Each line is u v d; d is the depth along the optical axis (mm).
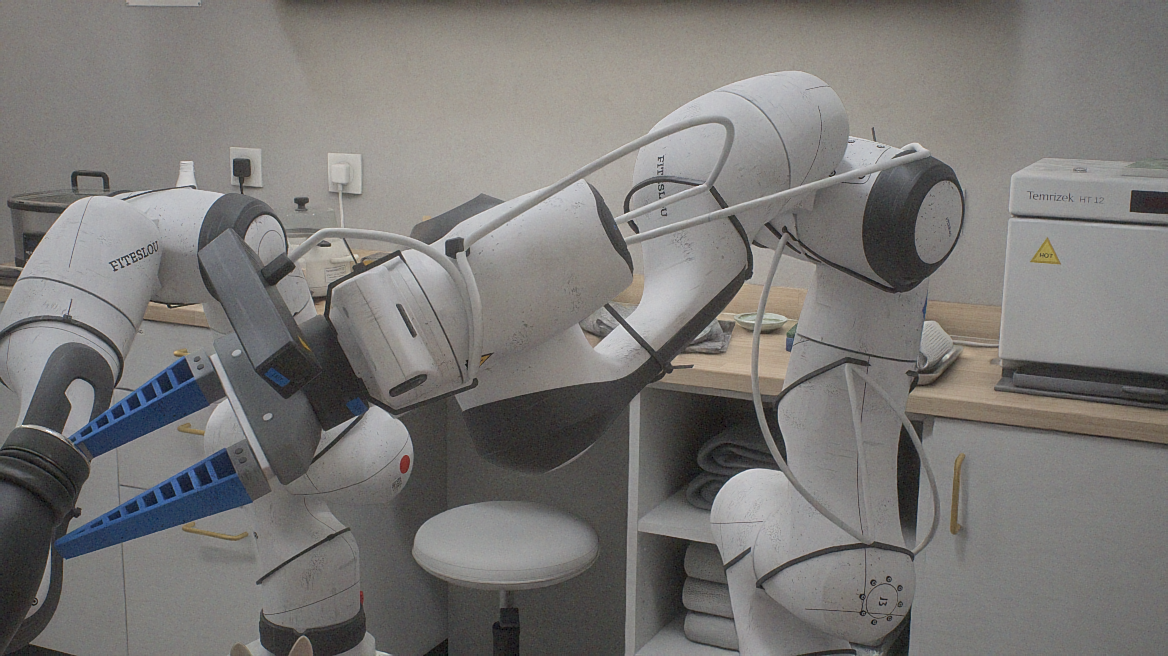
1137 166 2135
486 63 2880
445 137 2951
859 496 1240
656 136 839
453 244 832
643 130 2762
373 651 1730
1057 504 2094
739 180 1046
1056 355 2160
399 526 2919
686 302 1020
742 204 952
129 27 3249
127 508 798
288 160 3128
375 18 2971
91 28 3296
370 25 2979
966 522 2157
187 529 2779
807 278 2676
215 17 3142
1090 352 2138
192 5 3160
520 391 921
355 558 1638
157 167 3287
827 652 1320
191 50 3186
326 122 3069
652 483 2465
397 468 1558
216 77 3171
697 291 1026
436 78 2935
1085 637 2112
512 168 2898
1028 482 2106
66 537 791
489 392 927
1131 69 2374
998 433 2112
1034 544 2119
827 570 1210
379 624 2886
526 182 2890
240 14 3113
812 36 2590
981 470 2133
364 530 2801
